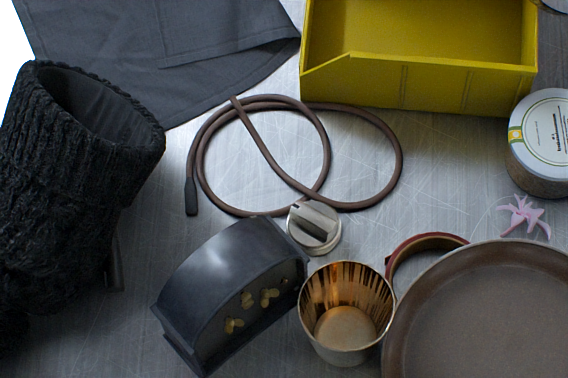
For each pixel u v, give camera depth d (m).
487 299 1.019
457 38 1.149
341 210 1.091
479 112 1.114
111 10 1.176
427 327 1.016
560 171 1.027
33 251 0.969
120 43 1.161
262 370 1.037
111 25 1.169
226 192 1.101
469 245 1.002
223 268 0.920
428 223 1.083
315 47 1.150
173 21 1.167
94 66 1.153
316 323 1.048
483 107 1.104
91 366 1.043
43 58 1.158
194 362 1.001
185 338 0.949
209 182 1.105
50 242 0.967
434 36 1.150
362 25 1.157
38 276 0.973
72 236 0.972
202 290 0.921
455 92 1.083
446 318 1.017
